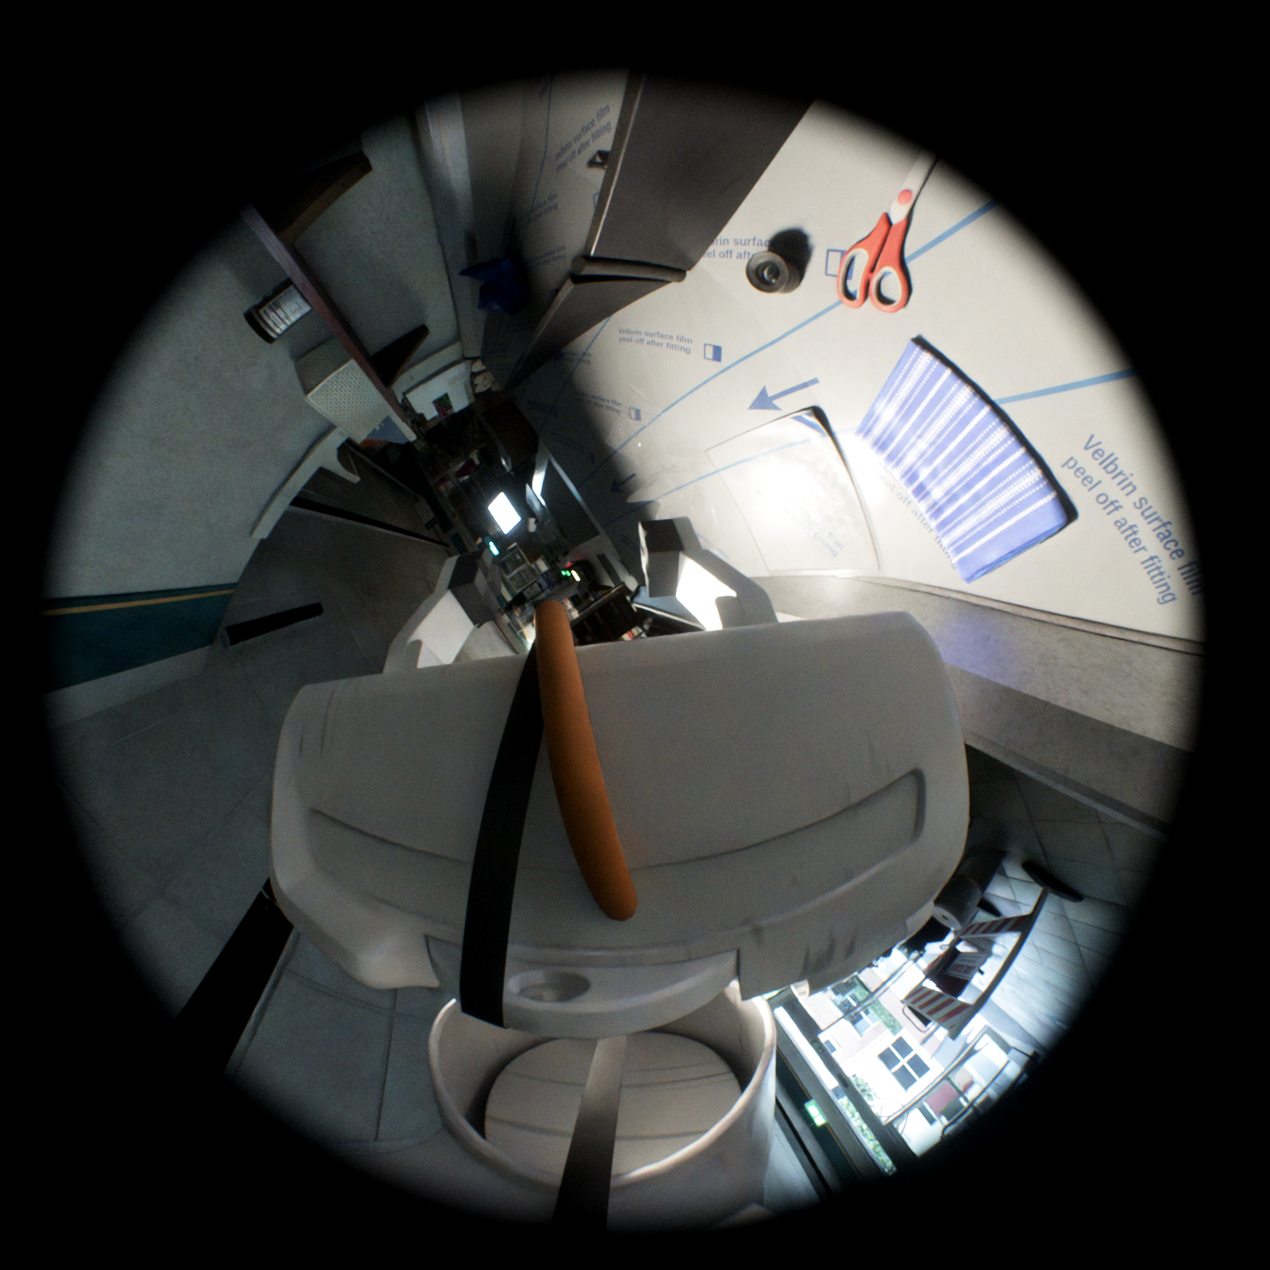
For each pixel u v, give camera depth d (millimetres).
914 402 109
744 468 436
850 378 161
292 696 1224
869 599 329
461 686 53
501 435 1565
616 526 911
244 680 756
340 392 296
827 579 435
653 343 325
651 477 639
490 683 53
